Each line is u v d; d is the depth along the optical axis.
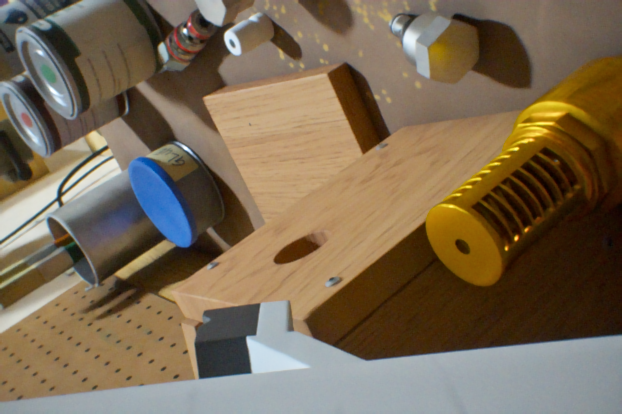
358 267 0.356
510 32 0.430
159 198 0.831
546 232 0.337
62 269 0.899
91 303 0.935
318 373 0.085
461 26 0.431
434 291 0.373
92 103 0.718
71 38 0.688
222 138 0.756
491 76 0.457
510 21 0.427
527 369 0.080
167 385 0.087
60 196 1.141
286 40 0.590
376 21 0.505
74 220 0.887
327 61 0.566
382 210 0.409
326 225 0.429
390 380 0.081
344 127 0.559
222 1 0.514
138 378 0.747
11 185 1.624
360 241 0.384
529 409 0.073
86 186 1.479
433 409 0.075
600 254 0.434
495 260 0.324
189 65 0.726
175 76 0.759
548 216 0.334
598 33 0.391
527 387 0.077
